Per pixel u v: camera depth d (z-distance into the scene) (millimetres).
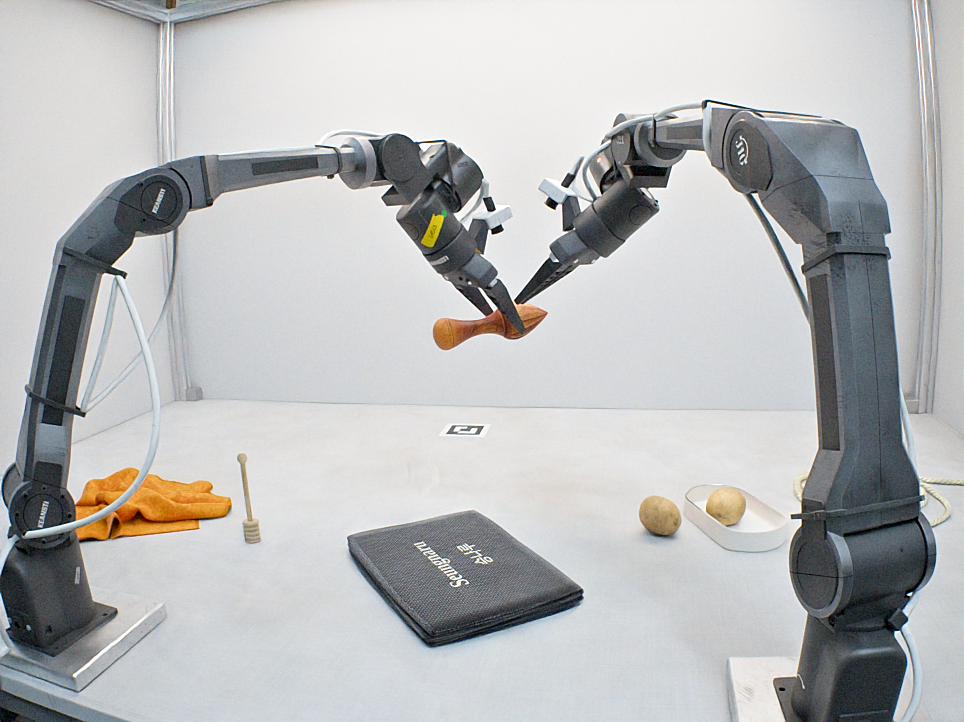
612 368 1373
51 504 534
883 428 406
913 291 1224
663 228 1306
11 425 1061
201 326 1542
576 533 830
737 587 675
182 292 1535
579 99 1293
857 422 403
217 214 1485
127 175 1362
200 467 1096
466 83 1329
